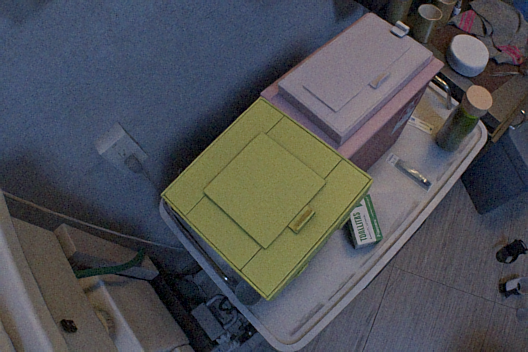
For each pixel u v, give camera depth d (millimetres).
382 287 1560
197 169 456
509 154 1220
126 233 1019
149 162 847
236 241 414
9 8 354
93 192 772
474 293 1481
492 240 1560
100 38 500
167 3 539
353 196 417
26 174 581
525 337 1354
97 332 398
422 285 1536
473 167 1533
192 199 441
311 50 968
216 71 768
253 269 399
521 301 1423
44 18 404
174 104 755
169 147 861
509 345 1356
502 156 1272
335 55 515
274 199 423
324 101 481
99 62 534
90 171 714
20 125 500
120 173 796
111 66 558
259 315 683
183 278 1690
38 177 610
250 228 413
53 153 600
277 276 393
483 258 1536
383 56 500
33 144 548
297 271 417
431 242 1605
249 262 403
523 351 1330
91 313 420
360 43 514
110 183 795
